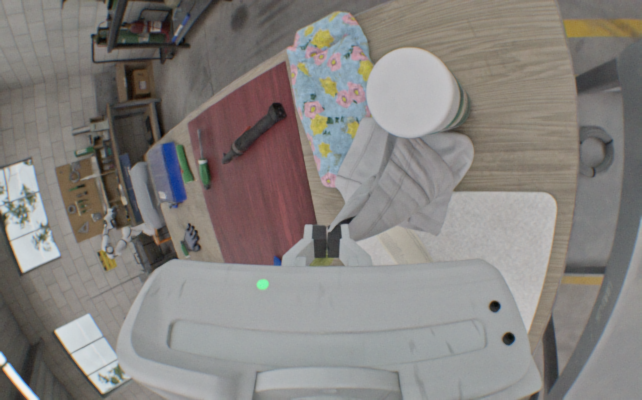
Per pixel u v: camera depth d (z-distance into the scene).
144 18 1.746
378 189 0.185
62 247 2.237
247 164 0.578
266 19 1.352
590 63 0.481
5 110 1.371
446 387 0.065
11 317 1.359
